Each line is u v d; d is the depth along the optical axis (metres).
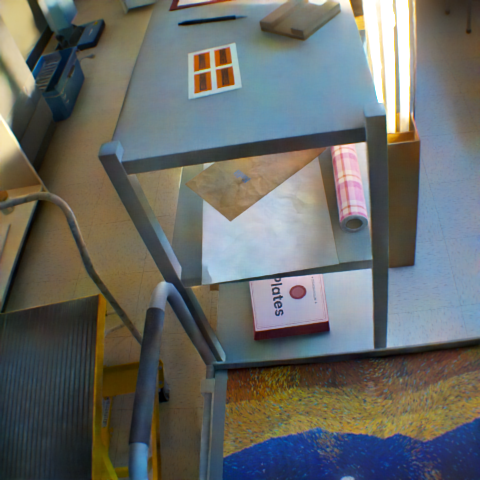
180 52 0.976
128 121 0.866
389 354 1.024
